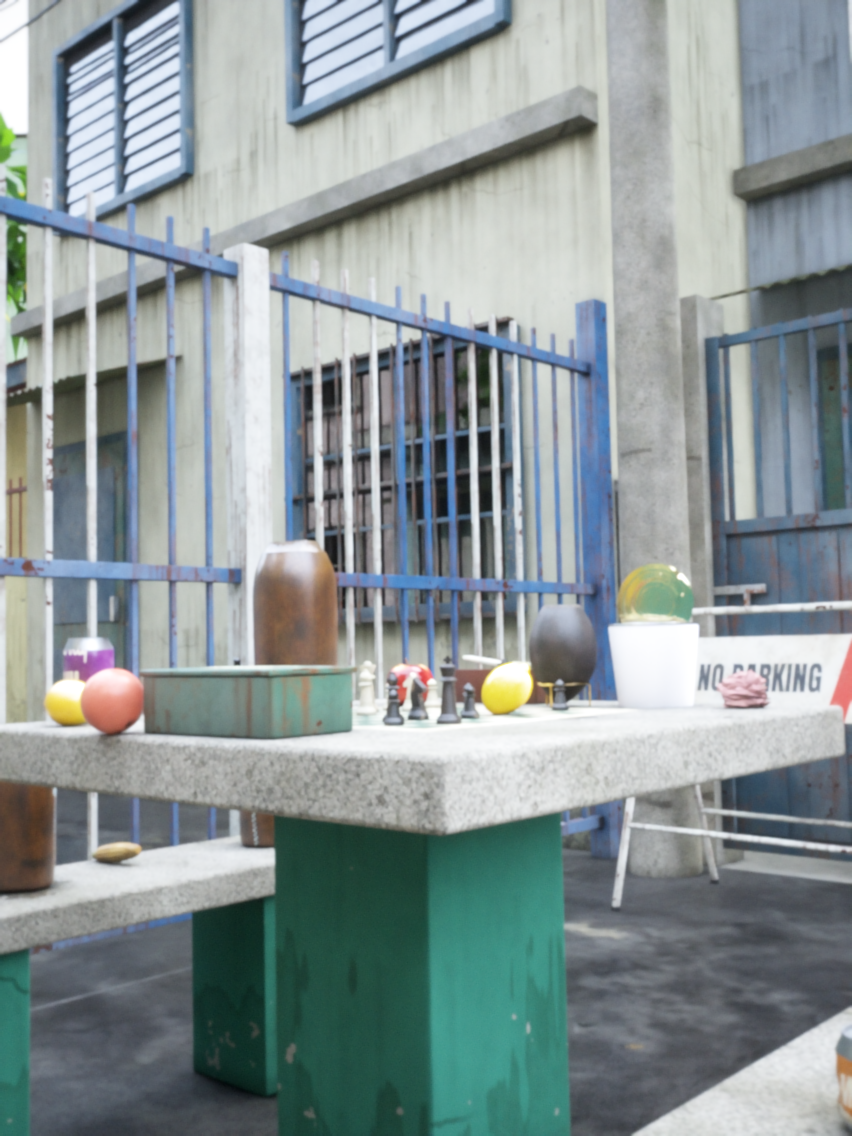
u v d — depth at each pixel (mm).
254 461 3270
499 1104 1470
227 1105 2112
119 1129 2016
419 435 5299
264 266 3339
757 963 2965
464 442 5116
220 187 6358
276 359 5995
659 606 1744
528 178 4929
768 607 3532
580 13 4775
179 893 1980
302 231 5834
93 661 1580
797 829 4106
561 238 4803
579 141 4758
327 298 3549
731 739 1388
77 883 1973
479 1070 1446
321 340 5769
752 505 5480
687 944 3165
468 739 1177
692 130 5262
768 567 4202
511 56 5012
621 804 4510
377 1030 1439
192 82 6550
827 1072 1042
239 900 2073
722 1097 990
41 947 2746
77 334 7293
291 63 5898
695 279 5204
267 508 3295
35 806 1912
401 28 5458
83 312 7139
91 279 2962
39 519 7531
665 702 1664
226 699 1262
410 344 5205
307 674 1262
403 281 5403
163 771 1282
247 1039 2176
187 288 6531
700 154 5304
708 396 4372
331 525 5672
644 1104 2076
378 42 5559
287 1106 1545
